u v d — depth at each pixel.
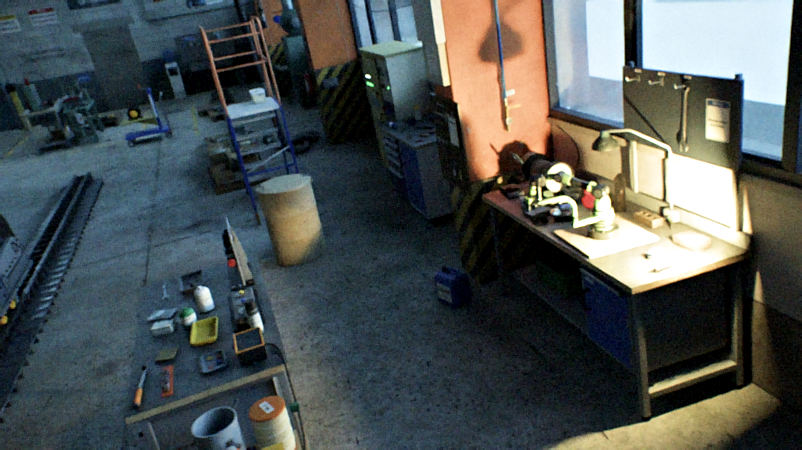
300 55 14.050
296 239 6.501
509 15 4.847
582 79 5.192
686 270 3.460
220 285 4.346
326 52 10.447
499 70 4.958
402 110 7.664
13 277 6.286
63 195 10.105
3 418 4.988
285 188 6.358
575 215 3.834
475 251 5.405
